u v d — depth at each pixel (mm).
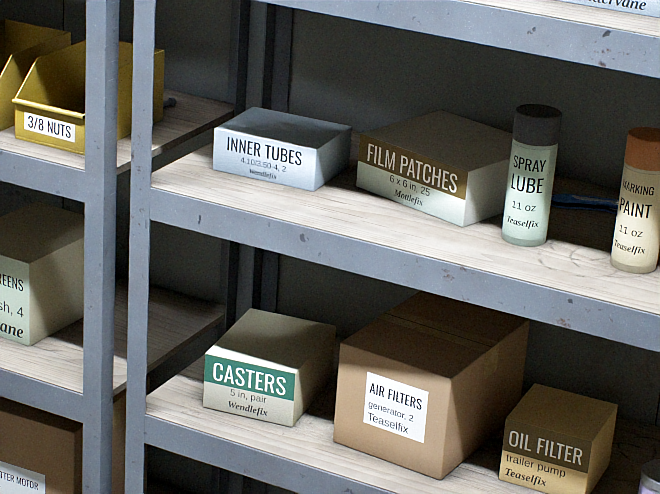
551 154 2401
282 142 2600
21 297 2906
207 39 2984
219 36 2970
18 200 3309
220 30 2965
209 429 2699
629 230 2360
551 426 2551
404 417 2592
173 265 3182
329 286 3033
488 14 2228
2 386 2862
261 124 2675
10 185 3306
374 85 2858
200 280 3164
